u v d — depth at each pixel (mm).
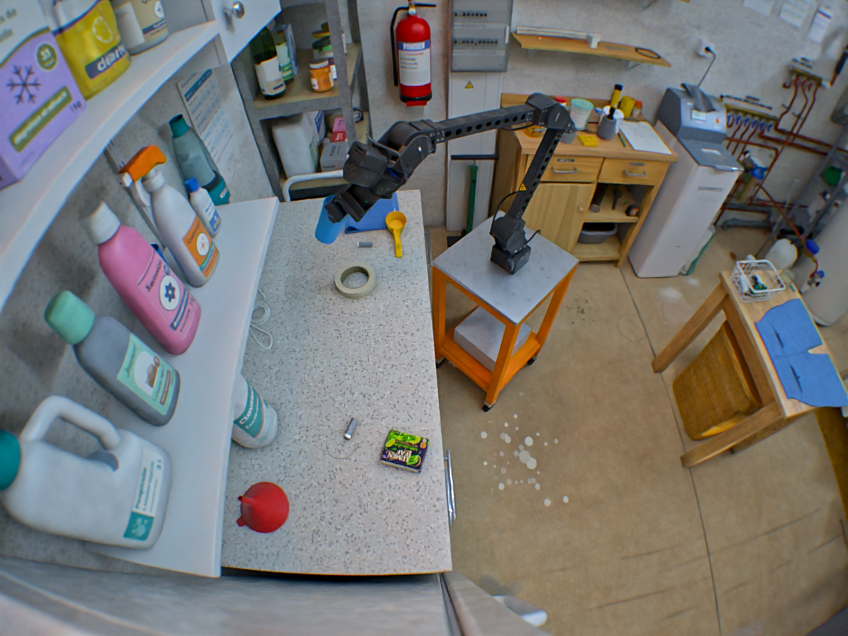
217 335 581
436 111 1802
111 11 301
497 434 1725
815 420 1603
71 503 268
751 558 1271
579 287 2172
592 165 1604
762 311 1170
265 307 1042
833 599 1029
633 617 1224
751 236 2438
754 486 1465
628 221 1925
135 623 164
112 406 510
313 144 1399
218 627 206
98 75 311
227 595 386
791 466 1485
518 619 246
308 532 734
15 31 173
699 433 1563
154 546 398
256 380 932
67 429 419
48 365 398
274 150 1412
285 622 259
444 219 2427
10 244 174
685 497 1490
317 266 1132
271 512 722
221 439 487
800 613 1048
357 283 1092
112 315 552
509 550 1439
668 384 1815
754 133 1794
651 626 1188
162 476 428
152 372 458
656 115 1785
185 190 795
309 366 952
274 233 1221
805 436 1562
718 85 1571
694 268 2140
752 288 1125
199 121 823
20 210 196
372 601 427
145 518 378
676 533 1404
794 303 1183
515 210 1097
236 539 718
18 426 328
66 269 441
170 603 261
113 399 516
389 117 1815
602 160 1598
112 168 535
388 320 1021
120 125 283
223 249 687
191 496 441
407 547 718
